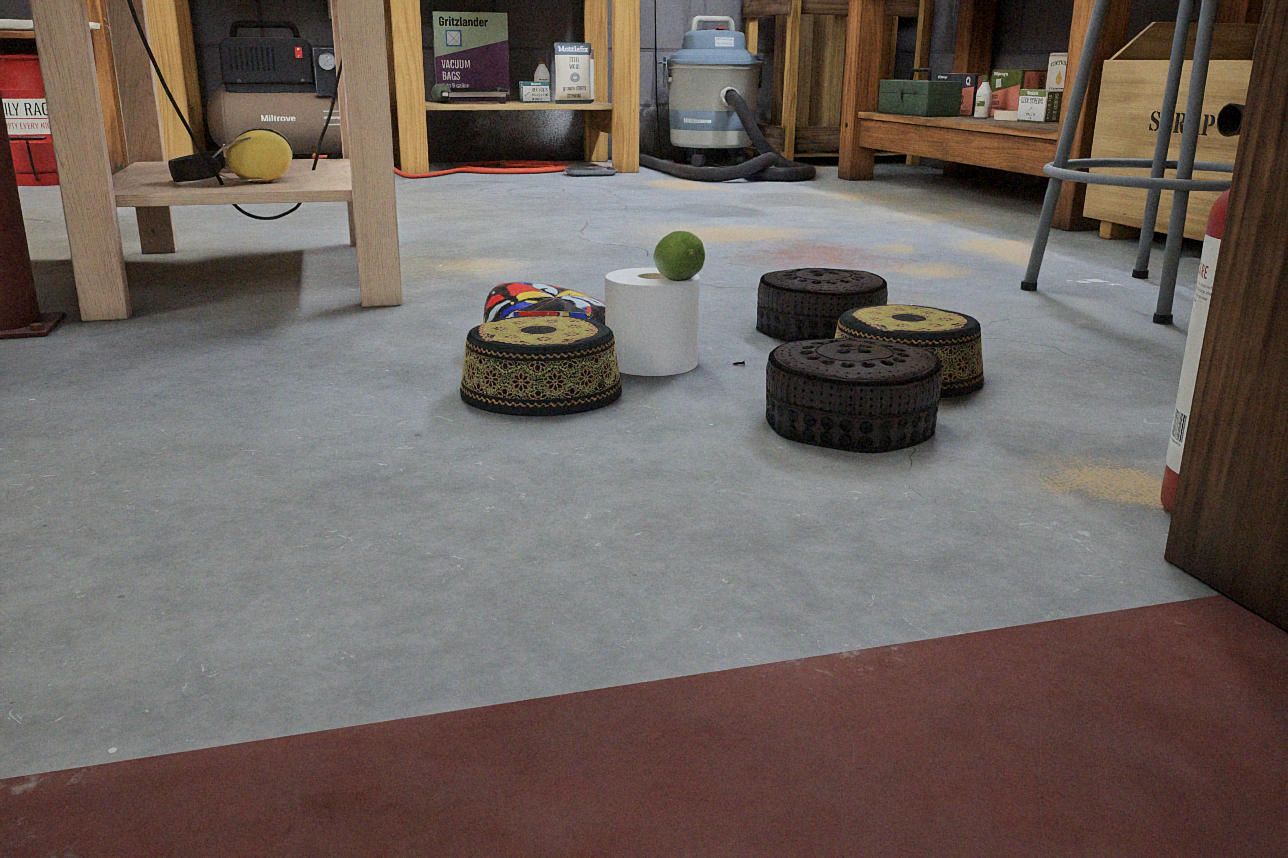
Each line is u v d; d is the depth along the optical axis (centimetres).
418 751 61.0
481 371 119.7
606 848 53.6
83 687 66.9
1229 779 59.2
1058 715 64.9
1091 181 165.4
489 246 225.3
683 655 71.1
